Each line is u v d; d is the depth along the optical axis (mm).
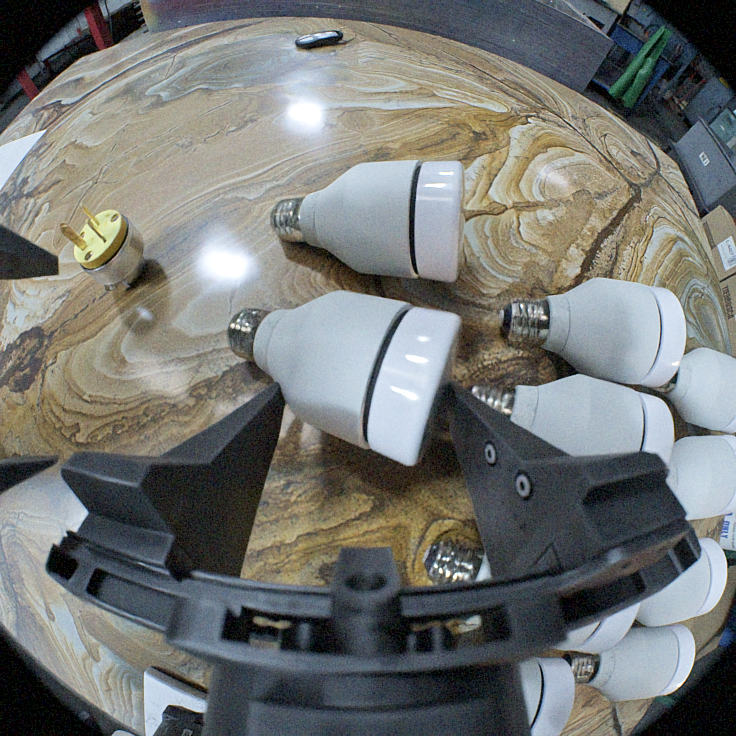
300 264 176
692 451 130
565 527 53
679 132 2022
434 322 103
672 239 230
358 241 134
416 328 101
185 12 274
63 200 176
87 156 190
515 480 74
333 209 133
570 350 149
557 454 74
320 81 227
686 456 131
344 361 102
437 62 257
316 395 107
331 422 111
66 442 137
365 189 124
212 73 227
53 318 153
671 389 158
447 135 217
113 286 150
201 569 63
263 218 182
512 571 72
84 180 183
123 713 87
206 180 187
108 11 1013
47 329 151
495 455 85
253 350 136
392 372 97
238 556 84
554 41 251
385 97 225
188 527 61
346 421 106
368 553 53
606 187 230
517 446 79
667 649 85
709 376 135
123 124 202
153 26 288
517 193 208
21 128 209
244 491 90
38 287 157
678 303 116
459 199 114
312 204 146
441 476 156
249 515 93
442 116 224
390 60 249
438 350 95
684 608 88
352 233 133
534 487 66
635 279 204
